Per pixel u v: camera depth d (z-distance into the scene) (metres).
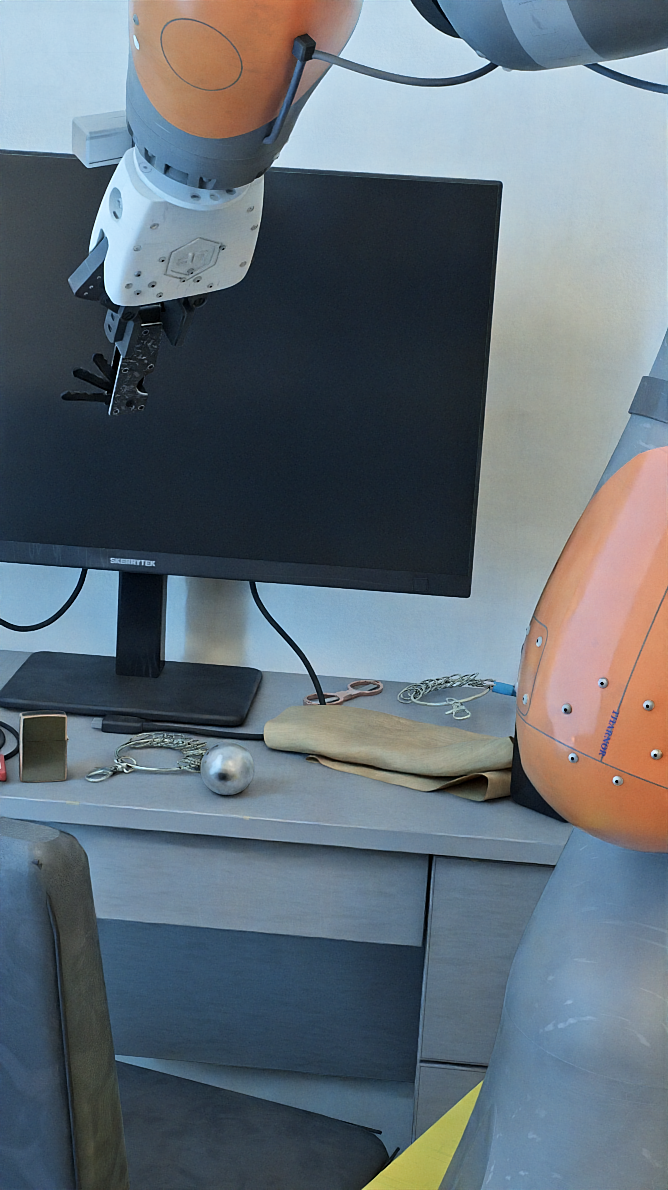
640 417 0.948
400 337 1.637
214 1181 1.467
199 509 1.691
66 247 1.642
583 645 0.921
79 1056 1.011
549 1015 1.027
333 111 1.740
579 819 0.952
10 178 1.632
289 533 1.689
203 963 1.886
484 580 1.837
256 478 1.679
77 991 0.997
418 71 1.725
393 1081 1.978
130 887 1.536
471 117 1.731
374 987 1.877
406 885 1.515
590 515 0.950
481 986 1.518
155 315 1.325
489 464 1.808
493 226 1.607
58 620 1.884
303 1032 1.896
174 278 1.239
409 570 1.688
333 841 1.484
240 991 1.890
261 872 1.523
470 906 1.502
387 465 1.666
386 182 1.605
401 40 1.720
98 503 1.697
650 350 1.769
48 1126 1.022
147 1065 1.998
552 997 1.028
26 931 0.978
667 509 0.913
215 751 1.513
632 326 1.765
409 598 1.848
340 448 1.666
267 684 1.816
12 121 1.767
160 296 1.248
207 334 1.651
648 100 1.714
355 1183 1.498
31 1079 1.014
